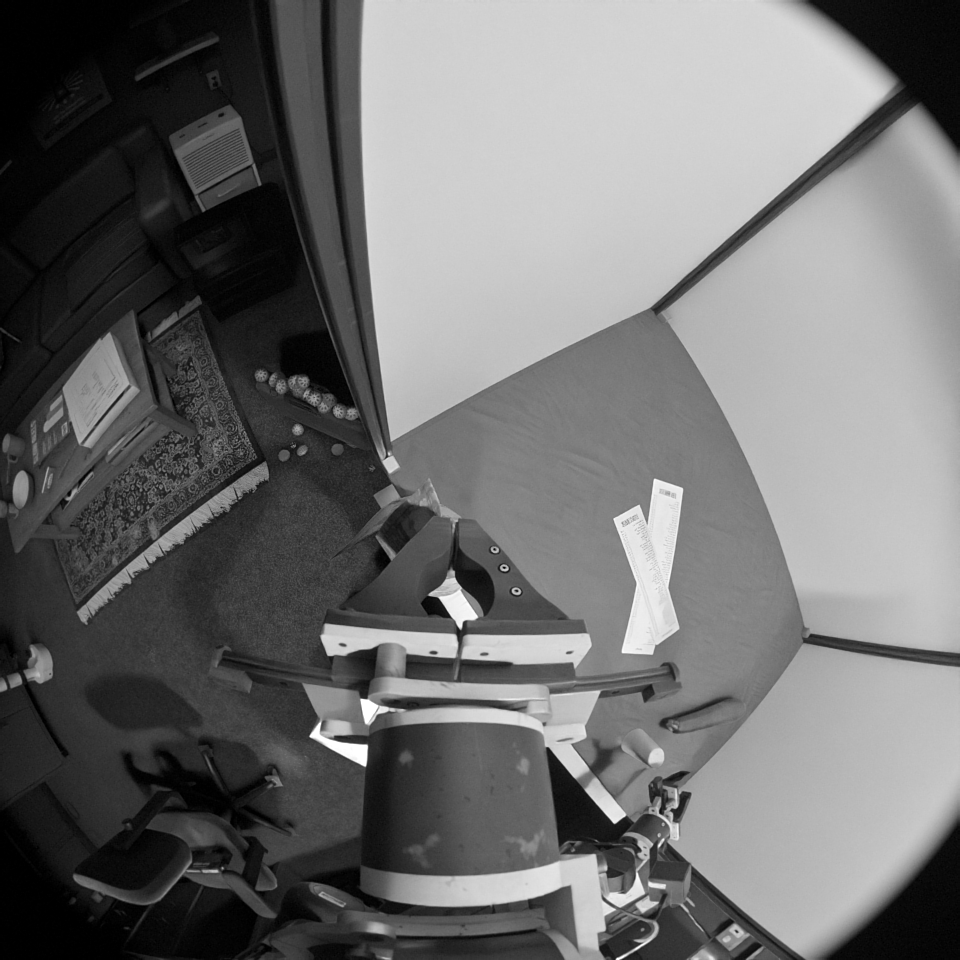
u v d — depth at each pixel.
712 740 0.552
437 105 0.081
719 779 0.483
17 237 0.434
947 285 0.133
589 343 0.590
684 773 0.402
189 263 0.982
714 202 0.254
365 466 1.385
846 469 0.419
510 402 0.549
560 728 0.103
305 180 0.072
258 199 0.954
